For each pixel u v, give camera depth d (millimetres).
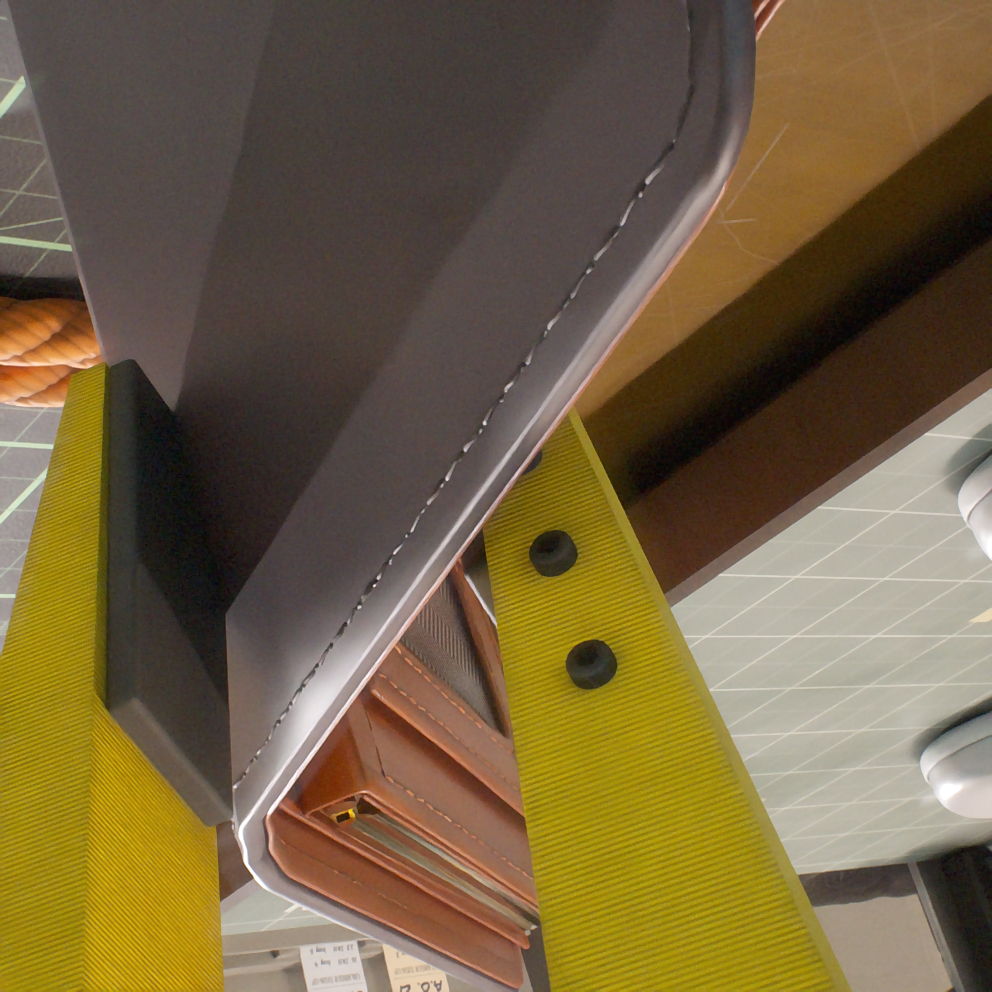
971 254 359
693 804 112
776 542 393
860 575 423
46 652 140
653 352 381
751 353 393
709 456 400
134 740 139
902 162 346
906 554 420
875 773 571
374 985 1806
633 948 108
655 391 396
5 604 390
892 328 370
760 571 404
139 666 139
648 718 117
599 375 383
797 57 310
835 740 529
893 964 2205
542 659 123
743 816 110
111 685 137
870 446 373
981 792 546
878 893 2179
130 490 149
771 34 303
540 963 1929
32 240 290
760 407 393
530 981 1912
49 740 134
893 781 585
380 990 1807
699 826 111
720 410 412
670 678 118
